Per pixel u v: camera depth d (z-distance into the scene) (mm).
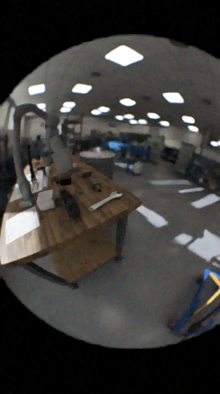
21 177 223
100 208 399
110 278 695
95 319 235
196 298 357
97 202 429
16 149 156
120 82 1627
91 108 4274
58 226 265
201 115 2557
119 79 1449
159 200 2139
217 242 1177
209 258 922
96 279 649
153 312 380
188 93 1484
